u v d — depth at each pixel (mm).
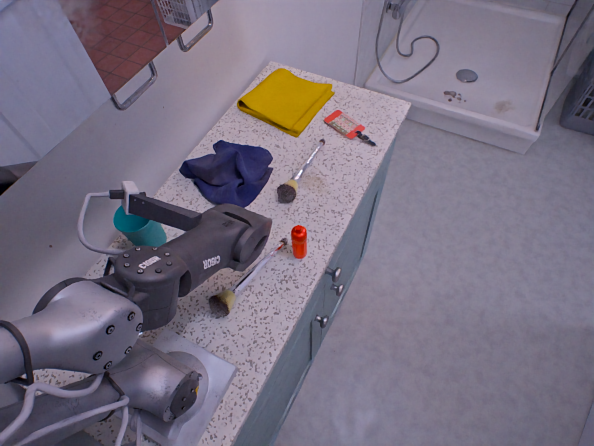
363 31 1656
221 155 777
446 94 1984
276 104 889
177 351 586
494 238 1655
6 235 551
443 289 1542
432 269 1590
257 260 693
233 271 683
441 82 2036
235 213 548
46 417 312
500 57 2125
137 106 679
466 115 1866
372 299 1532
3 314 597
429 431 1280
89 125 605
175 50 709
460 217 1718
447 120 1948
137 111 683
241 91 970
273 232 723
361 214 952
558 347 1406
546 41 2184
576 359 1381
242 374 590
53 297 320
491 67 2083
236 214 546
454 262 1603
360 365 1401
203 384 556
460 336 1441
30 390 260
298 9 1072
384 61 2105
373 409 1322
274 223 734
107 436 553
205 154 835
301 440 1282
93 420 363
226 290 636
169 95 741
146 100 692
